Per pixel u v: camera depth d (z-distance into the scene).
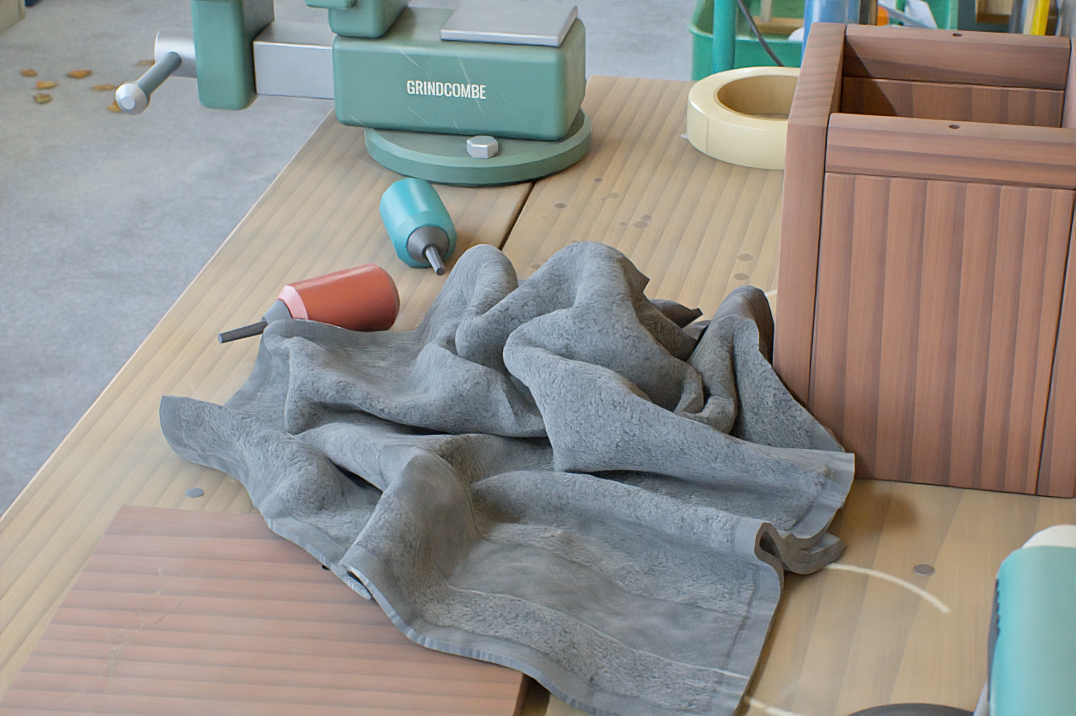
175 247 3.235
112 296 3.075
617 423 0.794
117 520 0.805
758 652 0.741
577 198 1.130
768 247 1.070
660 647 0.742
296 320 0.938
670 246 1.072
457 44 1.140
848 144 0.790
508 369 0.862
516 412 0.847
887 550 0.810
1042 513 0.835
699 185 1.146
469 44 1.140
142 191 3.439
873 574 0.795
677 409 0.841
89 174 3.508
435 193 1.072
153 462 0.874
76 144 3.635
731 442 0.781
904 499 0.845
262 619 0.744
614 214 1.110
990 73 0.883
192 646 0.729
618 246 1.072
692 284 1.030
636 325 0.831
